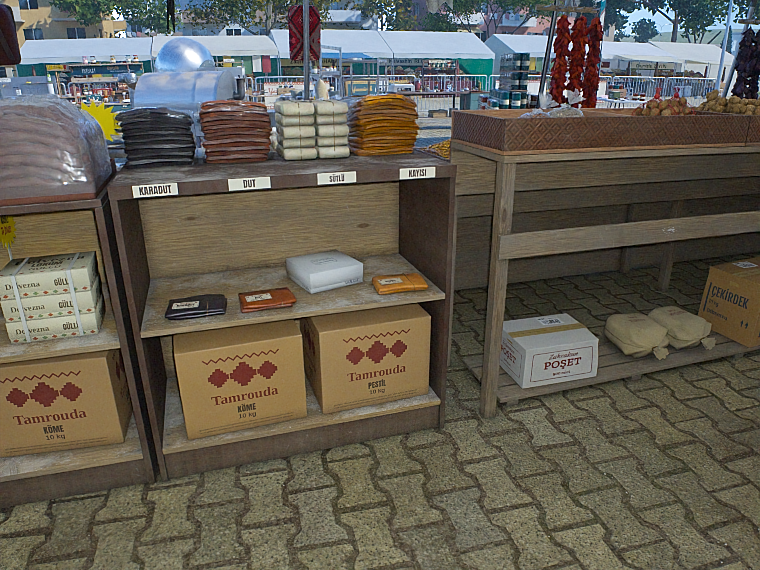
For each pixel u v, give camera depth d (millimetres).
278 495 1668
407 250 2088
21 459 1628
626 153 1811
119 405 1701
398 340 1851
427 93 11326
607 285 3281
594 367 2209
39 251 1853
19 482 1587
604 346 2470
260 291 1759
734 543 1461
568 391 2206
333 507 1626
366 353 1828
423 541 1499
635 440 1900
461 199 2556
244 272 1990
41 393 1591
